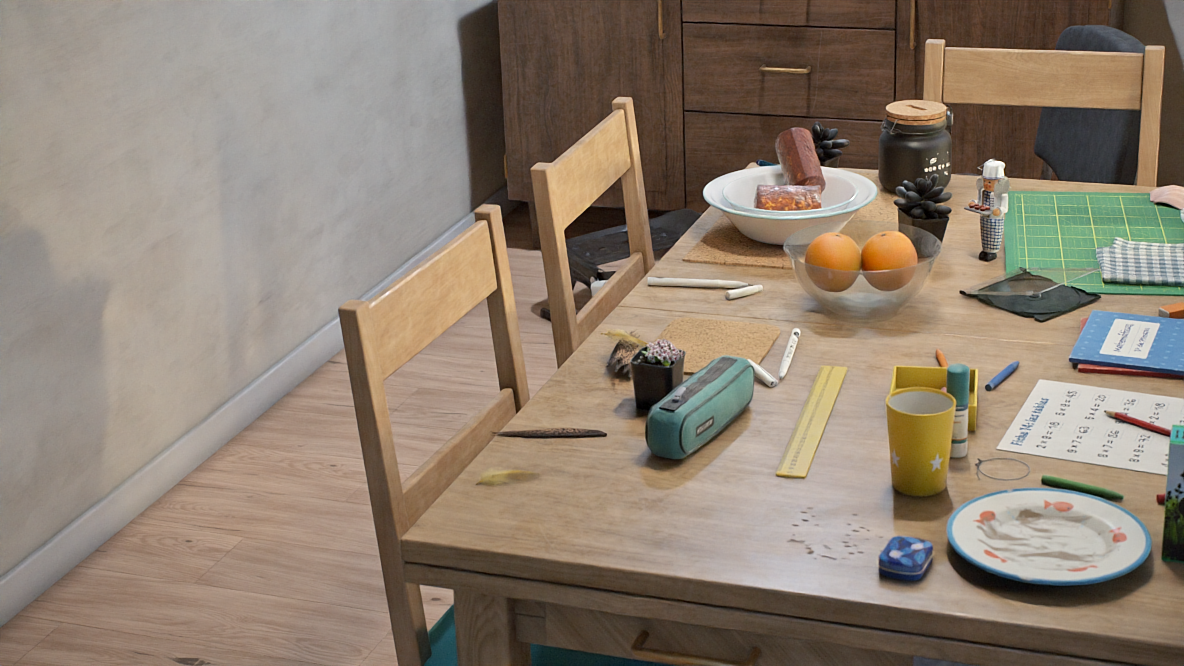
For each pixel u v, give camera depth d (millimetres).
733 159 4950
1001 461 2081
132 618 3438
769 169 2917
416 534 1975
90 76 3577
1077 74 3213
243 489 3921
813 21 4758
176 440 3968
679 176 5017
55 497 3576
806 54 4792
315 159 4454
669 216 4942
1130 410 2190
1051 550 1874
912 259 2504
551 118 5086
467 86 5265
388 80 4790
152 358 3857
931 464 1991
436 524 1995
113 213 3685
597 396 2294
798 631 1841
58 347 3548
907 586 1832
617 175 2941
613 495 2042
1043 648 1758
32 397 3484
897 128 2941
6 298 3388
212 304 4063
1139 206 2882
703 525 1968
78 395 3621
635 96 4983
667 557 1906
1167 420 2160
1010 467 2066
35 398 3493
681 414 2099
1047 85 3232
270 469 4006
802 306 2550
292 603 3466
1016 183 3024
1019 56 3235
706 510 2000
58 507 3588
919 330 2452
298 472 3987
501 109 5512
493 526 1985
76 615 3456
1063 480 2011
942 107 2959
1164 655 1720
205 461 4057
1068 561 1852
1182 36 4905
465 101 5260
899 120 2935
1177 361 2289
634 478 2079
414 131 4960
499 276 2500
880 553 1858
